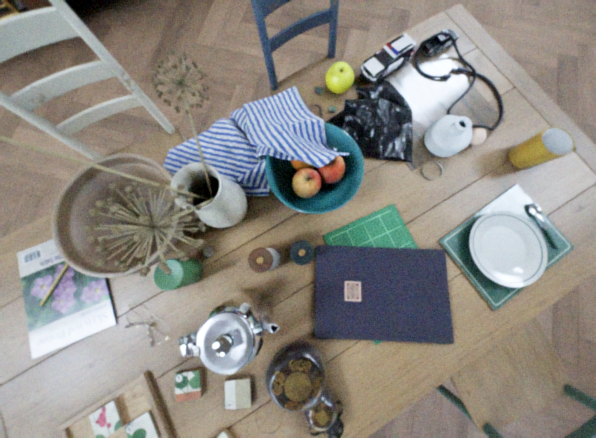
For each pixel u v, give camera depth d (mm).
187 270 496
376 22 1666
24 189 1417
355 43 1628
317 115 666
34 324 546
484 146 640
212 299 561
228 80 1572
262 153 551
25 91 666
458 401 874
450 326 532
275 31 1657
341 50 1616
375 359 529
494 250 568
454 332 540
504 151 637
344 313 540
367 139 630
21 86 1577
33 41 600
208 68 1594
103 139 1485
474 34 722
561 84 1541
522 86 680
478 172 624
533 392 767
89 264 478
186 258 186
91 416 494
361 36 1641
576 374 1176
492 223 576
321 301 546
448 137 579
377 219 596
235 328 412
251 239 591
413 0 1706
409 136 641
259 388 519
